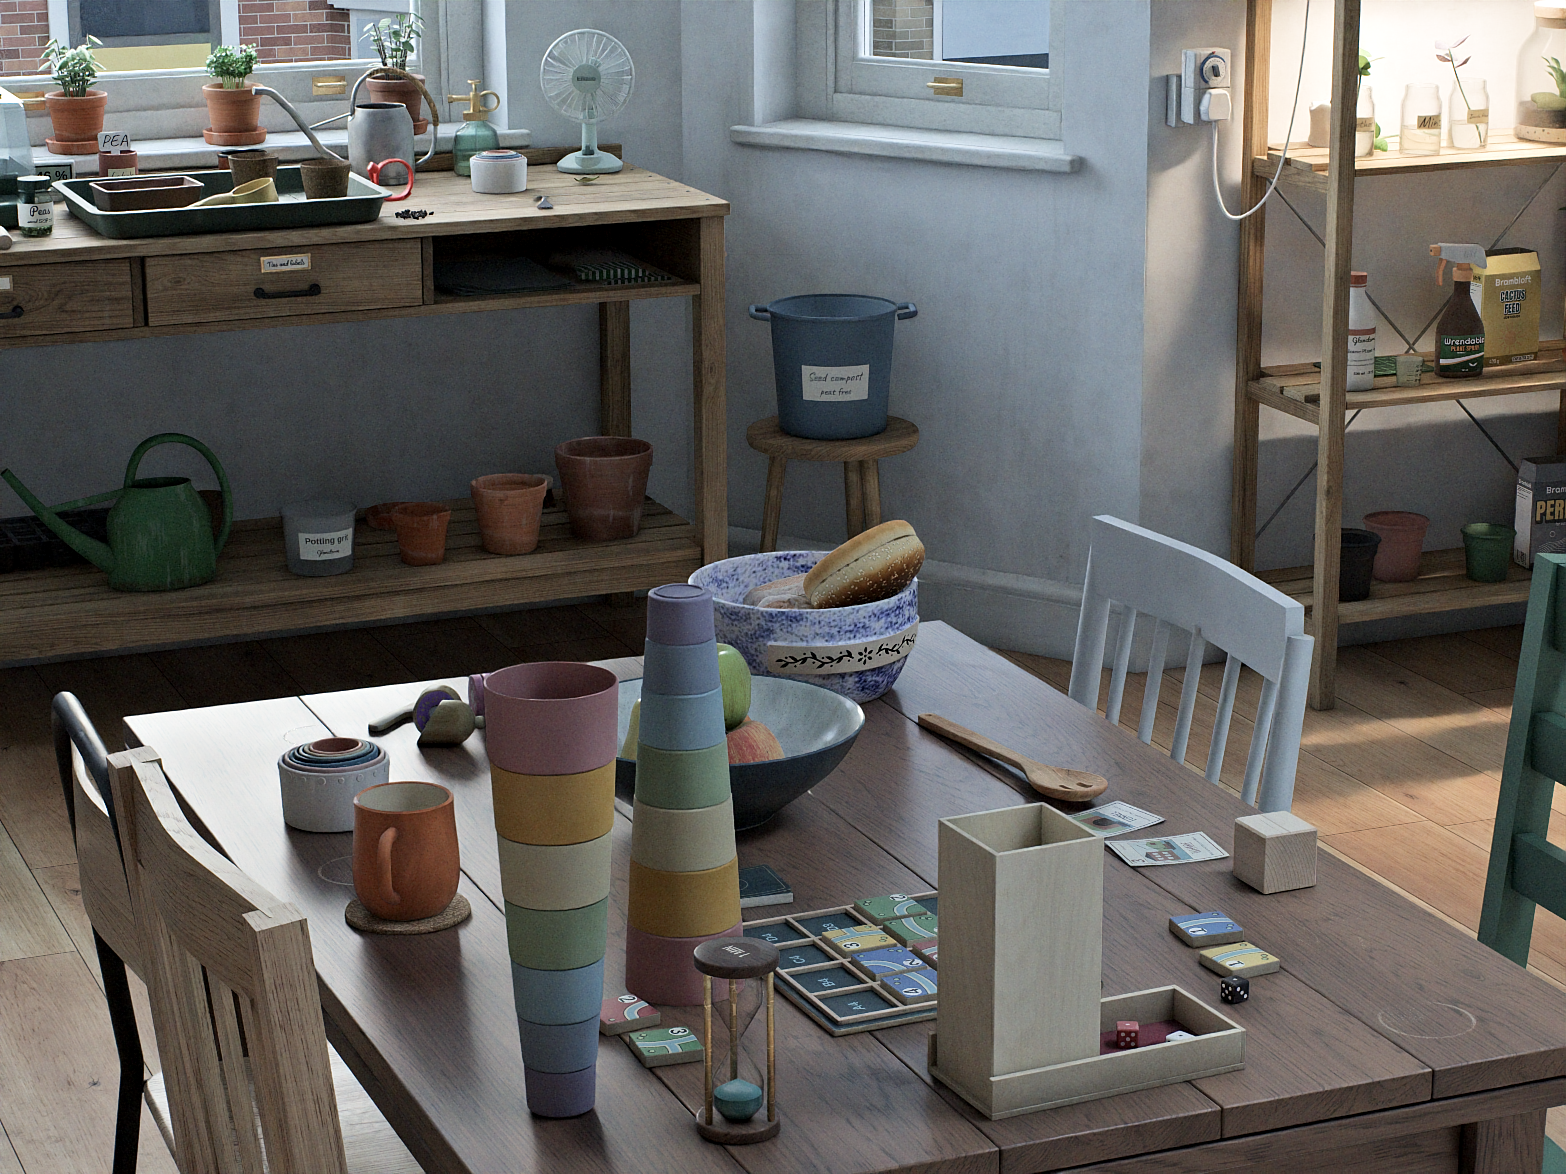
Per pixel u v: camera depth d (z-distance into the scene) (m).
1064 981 2.390
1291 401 5.754
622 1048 2.509
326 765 2.953
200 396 6.073
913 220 6.059
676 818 2.556
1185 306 5.868
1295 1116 2.431
